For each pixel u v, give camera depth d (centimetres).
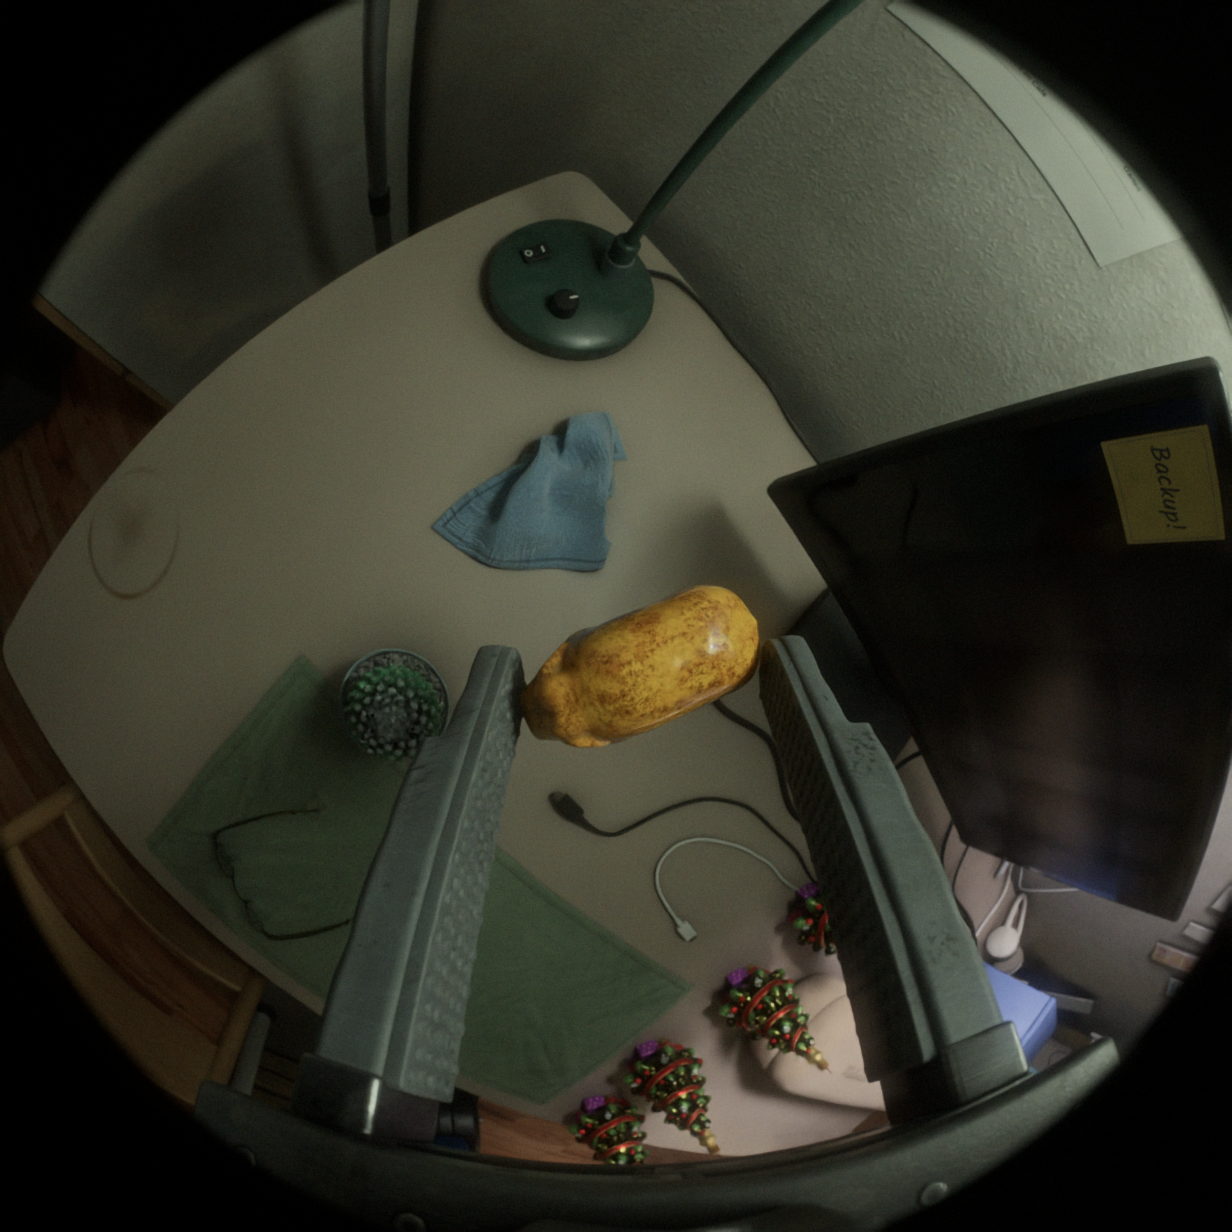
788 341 40.9
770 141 25.3
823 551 33.0
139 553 24.8
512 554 34.2
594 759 37.6
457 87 36.1
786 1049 33.0
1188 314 11.6
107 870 28.4
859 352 35.9
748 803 42.9
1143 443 10.8
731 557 41.6
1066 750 23.5
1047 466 15.4
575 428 34.1
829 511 29.6
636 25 20.7
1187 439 8.9
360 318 30.4
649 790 39.3
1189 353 13.1
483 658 13.3
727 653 13.0
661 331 39.1
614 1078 38.8
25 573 59.9
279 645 29.4
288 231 48.4
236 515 27.9
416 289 31.8
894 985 5.5
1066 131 10.1
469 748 10.4
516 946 35.3
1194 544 10.6
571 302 32.5
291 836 29.2
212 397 26.5
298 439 29.4
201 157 24.7
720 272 39.9
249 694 28.5
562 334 33.8
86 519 22.5
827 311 35.1
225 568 27.7
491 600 34.8
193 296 43.5
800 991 44.5
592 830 37.7
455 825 8.6
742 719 41.7
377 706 22.5
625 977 38.8
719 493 41.2
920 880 6.9
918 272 26.2
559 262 33.4
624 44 23.1
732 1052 44.2
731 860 42.5
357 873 31.0
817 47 16.1
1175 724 14.6
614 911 38.4
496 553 33.7
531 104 34.2
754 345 44.4
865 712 45.9
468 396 33.7
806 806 10.6
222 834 27.0
